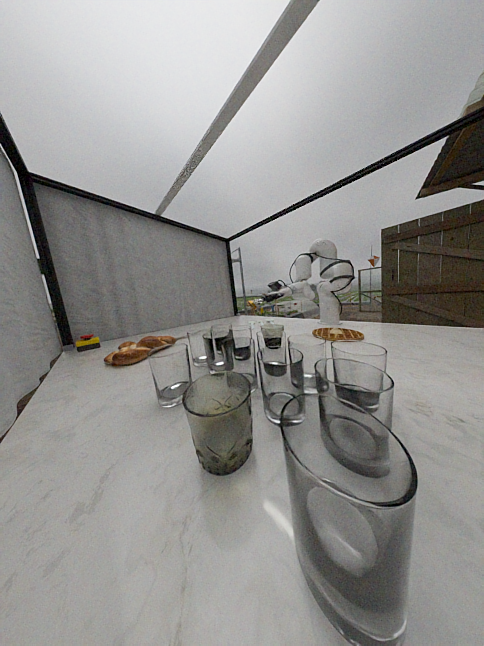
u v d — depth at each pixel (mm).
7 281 323
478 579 87
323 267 763
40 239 591
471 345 406
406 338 494
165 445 181
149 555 103
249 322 976
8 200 455
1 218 367
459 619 77
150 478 148
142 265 878
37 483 150
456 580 87
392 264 1643
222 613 82
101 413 243
